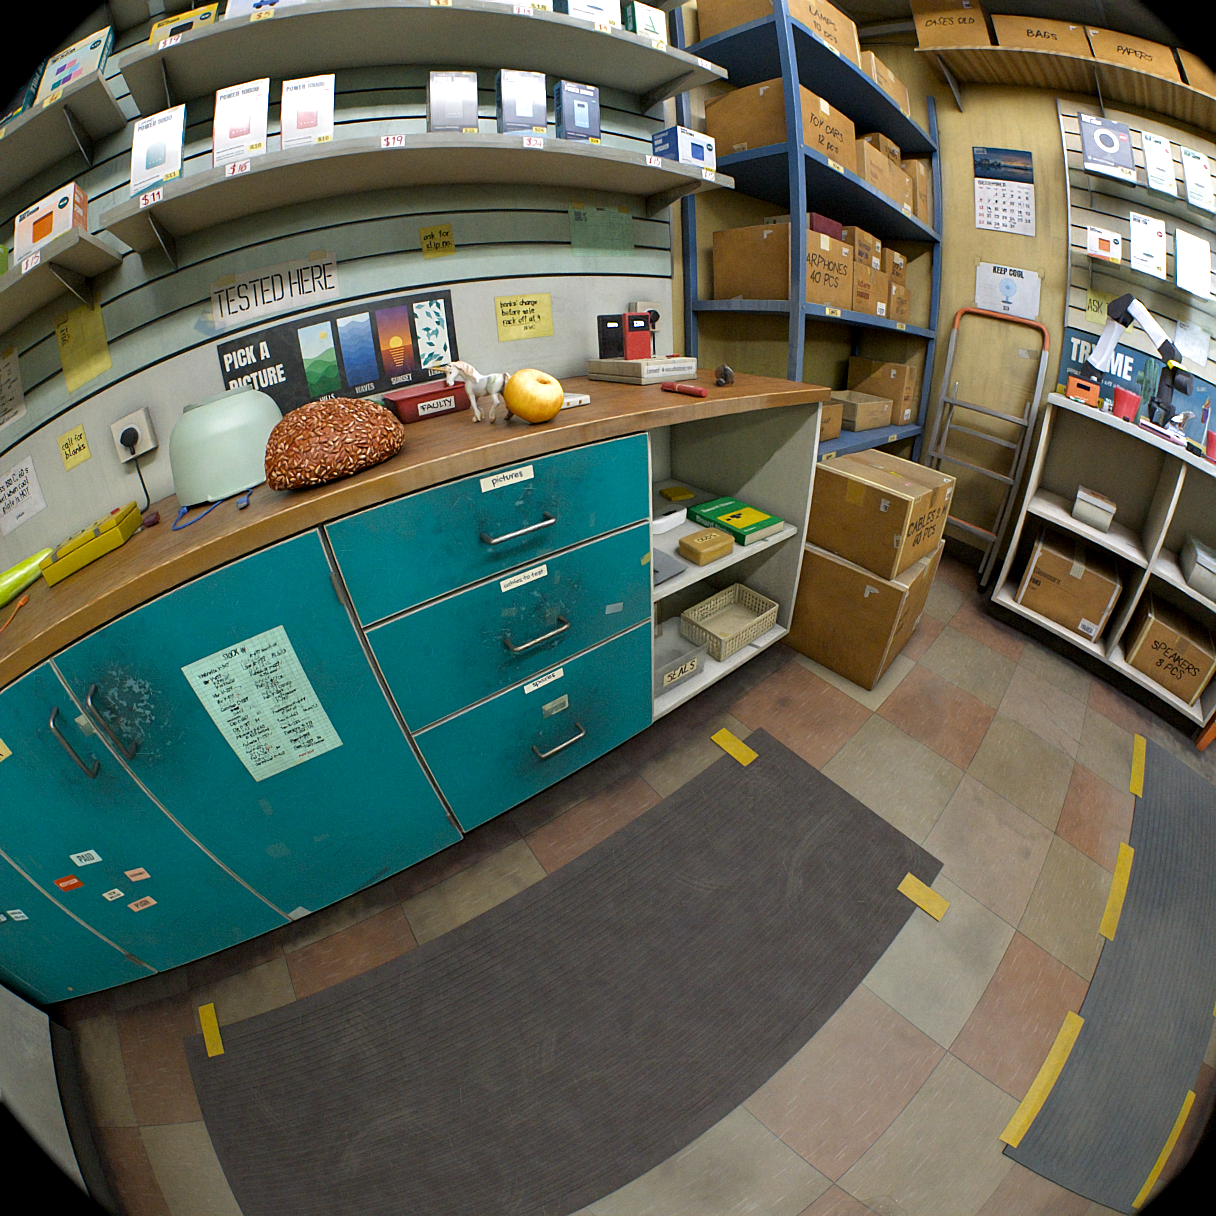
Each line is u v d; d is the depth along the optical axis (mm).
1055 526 1356
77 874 302
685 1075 502
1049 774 862
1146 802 674
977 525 1682
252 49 214
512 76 481
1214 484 685
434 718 663
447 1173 331
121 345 443
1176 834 553
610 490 687
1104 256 659
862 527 1071
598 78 678
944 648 1328
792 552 1191
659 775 1039
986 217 1042
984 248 1128
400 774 664
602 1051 546
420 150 502
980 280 1213
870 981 592
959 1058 414
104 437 494
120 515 424
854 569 1111
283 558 437
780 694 1230
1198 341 548
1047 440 1130
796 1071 483
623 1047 551
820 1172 315
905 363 1670
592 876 833
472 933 725
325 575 478
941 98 835
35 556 386
